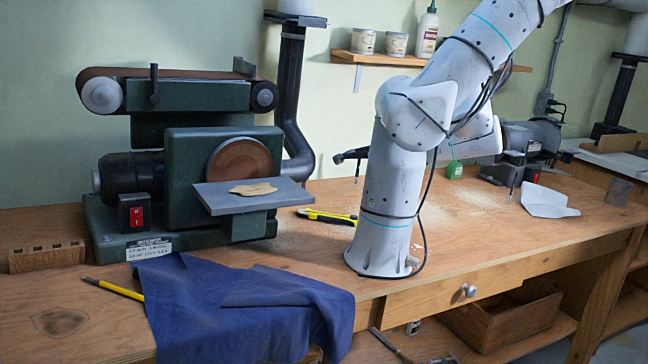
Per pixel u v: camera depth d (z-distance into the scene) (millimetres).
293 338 897
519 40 845
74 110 1170
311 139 1573
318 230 1218
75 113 1173
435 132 870
